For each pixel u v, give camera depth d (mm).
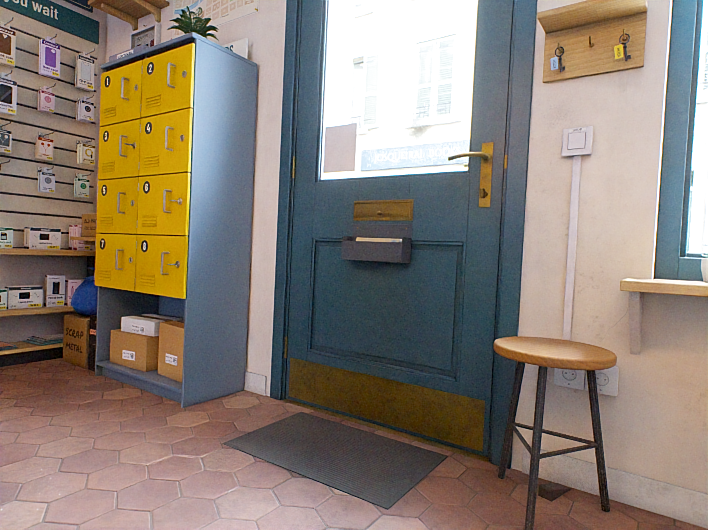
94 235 2514
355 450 1600
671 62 1380
